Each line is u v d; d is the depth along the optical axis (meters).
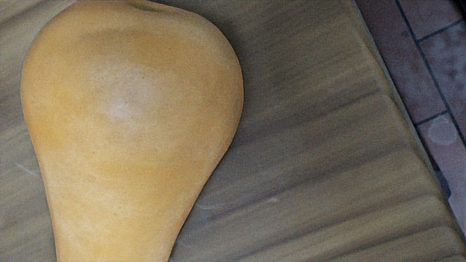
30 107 0.191
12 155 0.265
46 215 0.258
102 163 0.185
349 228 0.220
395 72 1.083
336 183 0.222
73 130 0.182
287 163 0.228
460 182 1.041
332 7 0.226
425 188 0.213
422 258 0.212
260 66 0.233
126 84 0.177
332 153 0.223
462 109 1.046
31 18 0.265
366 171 0.219
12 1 0.269
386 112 0.218
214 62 0.191
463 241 0.213
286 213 0.227
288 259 0.226
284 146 0.229
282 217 0.228
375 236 0.217
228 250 0.233
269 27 0.233
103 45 0.181
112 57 0.178
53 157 0.192
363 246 0.218
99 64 0.178
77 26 0.188
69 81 0.181
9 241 0.263
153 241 0.208
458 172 1.043
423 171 0.214
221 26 0.239
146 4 0.208
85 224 0.200
